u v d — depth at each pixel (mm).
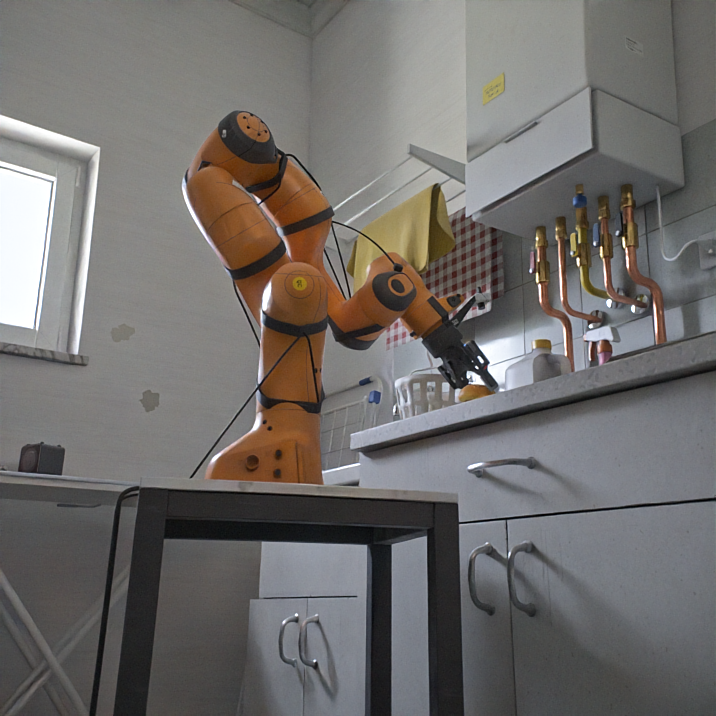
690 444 1193
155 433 2954
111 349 2937
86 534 2753
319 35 3733
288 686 2057
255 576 3039
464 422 1556
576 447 1357
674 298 1947
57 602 2663
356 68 3403
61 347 2951
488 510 1497
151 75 3282
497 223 2159
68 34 3132
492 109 2125
